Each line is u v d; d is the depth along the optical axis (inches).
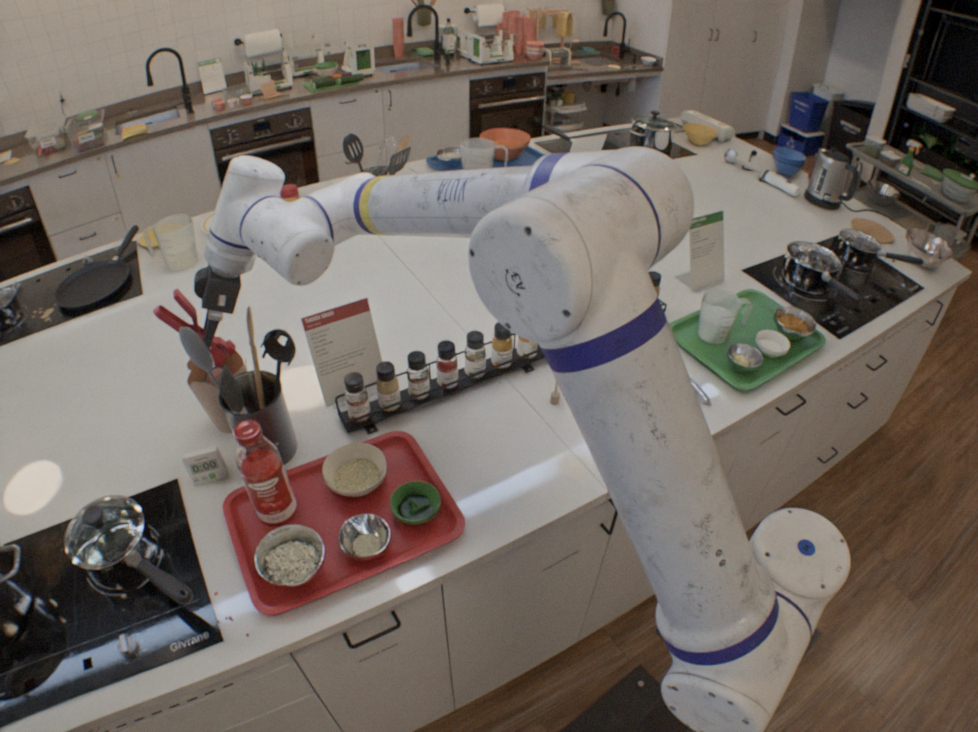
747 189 89.81
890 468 95.38
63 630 33.73
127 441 47.34
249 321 42.58
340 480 44.27
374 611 38.24
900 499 90.10
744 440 58.48
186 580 37.97
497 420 50.92
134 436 47.82
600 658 71.73
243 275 66.89
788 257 67.38
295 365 55.40
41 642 32.80
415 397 50.38
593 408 23.25
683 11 165.31
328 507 43.43
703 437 24.01
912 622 72.78
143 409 50.30
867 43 187.04
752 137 221.30
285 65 129.83
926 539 83.64
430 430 49.85
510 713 66.21
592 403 23.15
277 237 35.78
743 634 25.39
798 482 82.61
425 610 43.92
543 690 68.50
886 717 62.66
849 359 63.75
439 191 32.54
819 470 86.40
